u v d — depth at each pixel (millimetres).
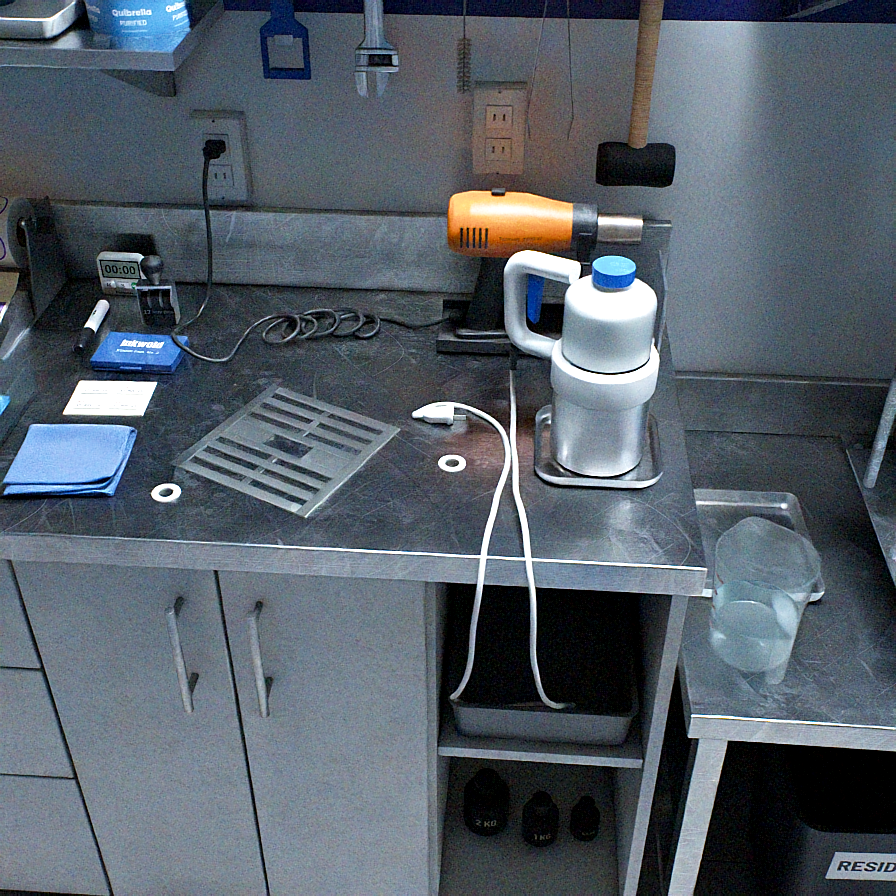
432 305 1616
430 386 1442
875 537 1551
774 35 1418
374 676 1342
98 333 1551
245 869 1605
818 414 1722
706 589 1437
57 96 1538
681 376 1702
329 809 1506
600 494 1261
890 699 1317
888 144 1489
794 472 1671
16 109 1554
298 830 1539
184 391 1432
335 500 1253
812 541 1544
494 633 1617
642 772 1448
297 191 1593
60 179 1611
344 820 1518
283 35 1412
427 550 1184
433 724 1416
